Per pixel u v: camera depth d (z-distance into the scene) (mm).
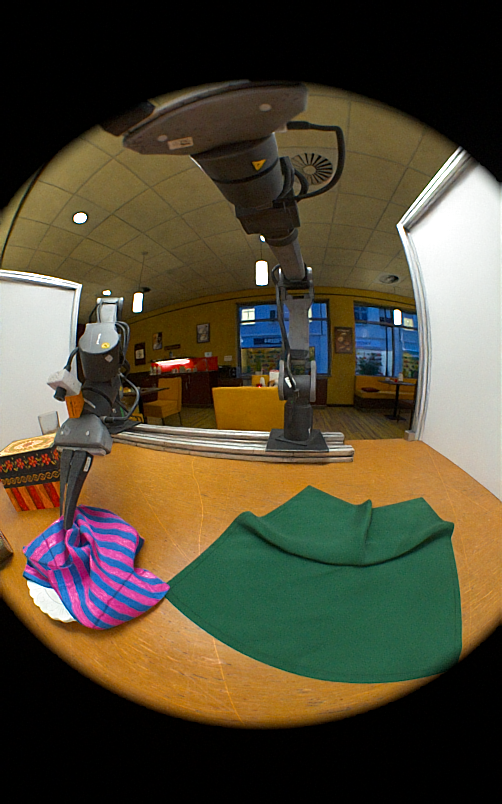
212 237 1938
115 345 177
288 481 327
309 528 209
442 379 340
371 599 89
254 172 58
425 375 394
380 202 922
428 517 169
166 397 3141
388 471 317
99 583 63
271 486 314
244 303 4398
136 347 5106
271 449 386
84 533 100
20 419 300
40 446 152
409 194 599
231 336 4497
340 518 219
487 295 129
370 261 2318
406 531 162
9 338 201
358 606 87
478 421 210
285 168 75
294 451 378
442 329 312
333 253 2327
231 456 414
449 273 219
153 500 254
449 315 271
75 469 132
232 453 418
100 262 1653
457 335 259
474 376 221
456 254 165
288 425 409
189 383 4356
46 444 164
